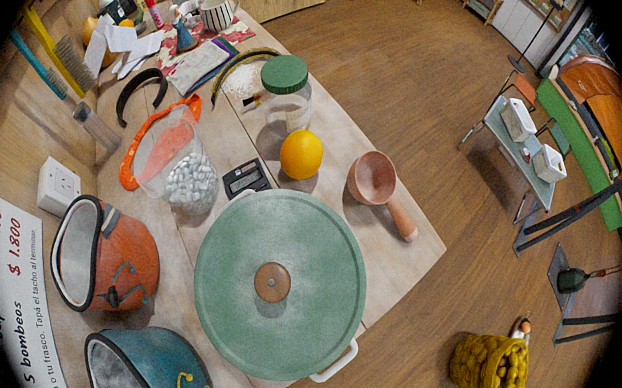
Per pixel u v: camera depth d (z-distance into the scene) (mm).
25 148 160
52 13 226
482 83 1703
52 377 90
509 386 505
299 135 300
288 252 209
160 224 324
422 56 1776
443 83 1651
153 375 140
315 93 413
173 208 334
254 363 173
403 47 1811
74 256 191
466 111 1545
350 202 336
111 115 420
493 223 1207
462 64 1787
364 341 1008
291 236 214
